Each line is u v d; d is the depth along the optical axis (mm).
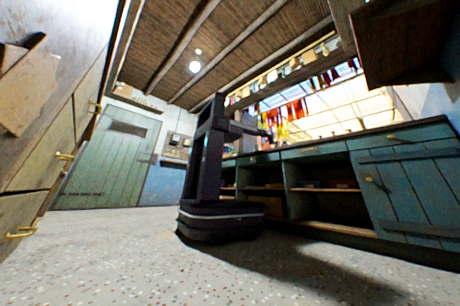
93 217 1383
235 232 850
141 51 1952
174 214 1704
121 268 528
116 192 2071
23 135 180
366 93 7189
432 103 775
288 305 381
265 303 385
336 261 643
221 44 1822
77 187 1826
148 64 2153
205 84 2519
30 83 136
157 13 1523
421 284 494
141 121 2596
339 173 1401
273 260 632
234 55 1963
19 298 373
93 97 527
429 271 584
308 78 2023
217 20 1567
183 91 2630
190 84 2448
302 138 8480
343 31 1287
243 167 1633
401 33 496
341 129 7413
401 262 656
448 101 639
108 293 402
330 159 1124
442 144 683
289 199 1115
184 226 836
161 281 462
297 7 1434
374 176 805
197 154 1299
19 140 177
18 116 142
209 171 920
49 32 137
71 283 438
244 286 452
